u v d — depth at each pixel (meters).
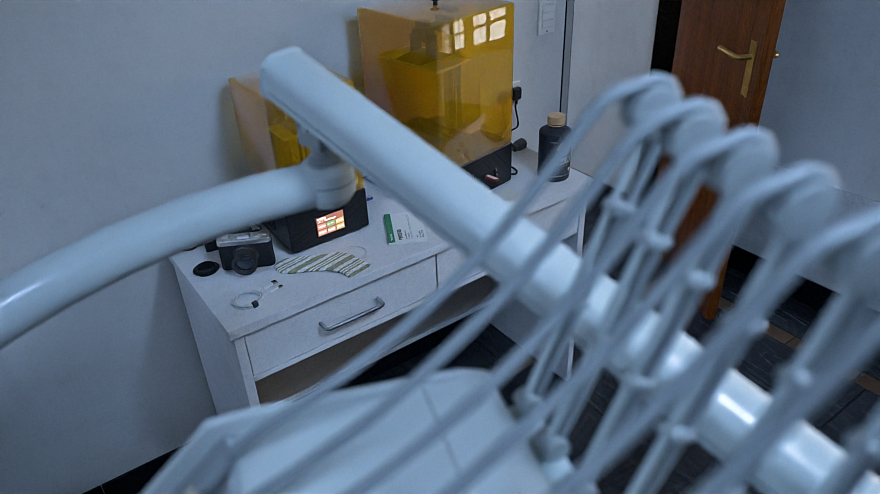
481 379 0.780
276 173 1.027
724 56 2.395
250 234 1.678
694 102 0.541
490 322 2.744
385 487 0.652
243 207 1.001
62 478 1.935
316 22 1.820
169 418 2.065
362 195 1.784
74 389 1.845
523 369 2.524
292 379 2.226
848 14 2.306
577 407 0.698
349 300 1.687
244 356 1.564
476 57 1.907
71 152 1.596
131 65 1.595
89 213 1.678
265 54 1.774
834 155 2.505
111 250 0.957
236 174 1.865
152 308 1.882
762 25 2.140
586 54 3.310
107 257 0.957
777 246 0.480
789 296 2.830
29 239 1.621
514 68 2.303
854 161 2.454
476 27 1.864
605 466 0.441
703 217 2.658
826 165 2.542
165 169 1.744
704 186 2.629
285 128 1.665
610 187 3.469
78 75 1.539
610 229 0.672
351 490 0.572
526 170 2.102
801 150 2.600
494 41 2.204
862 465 0.429
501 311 2.648
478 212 0.848
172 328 1.945
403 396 0.609
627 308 0.643
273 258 1.703
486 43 2.188
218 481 0.674
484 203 0.860
